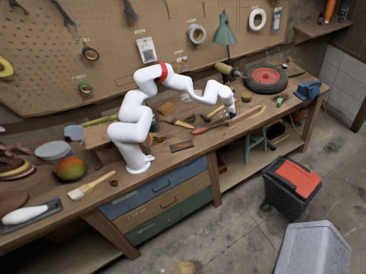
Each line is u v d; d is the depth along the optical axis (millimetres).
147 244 1892
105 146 1290
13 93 1269
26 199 1209
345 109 2846
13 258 1679
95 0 1201
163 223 1742
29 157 1379
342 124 2984
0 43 1168
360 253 1951
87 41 1268
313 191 1794
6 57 1194
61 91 1369
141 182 1328
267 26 1930
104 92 1462
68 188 1261
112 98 1549
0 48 1175
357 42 2378
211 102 1302
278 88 1876
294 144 2451
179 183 1569
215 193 1956
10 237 1122
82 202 1213
